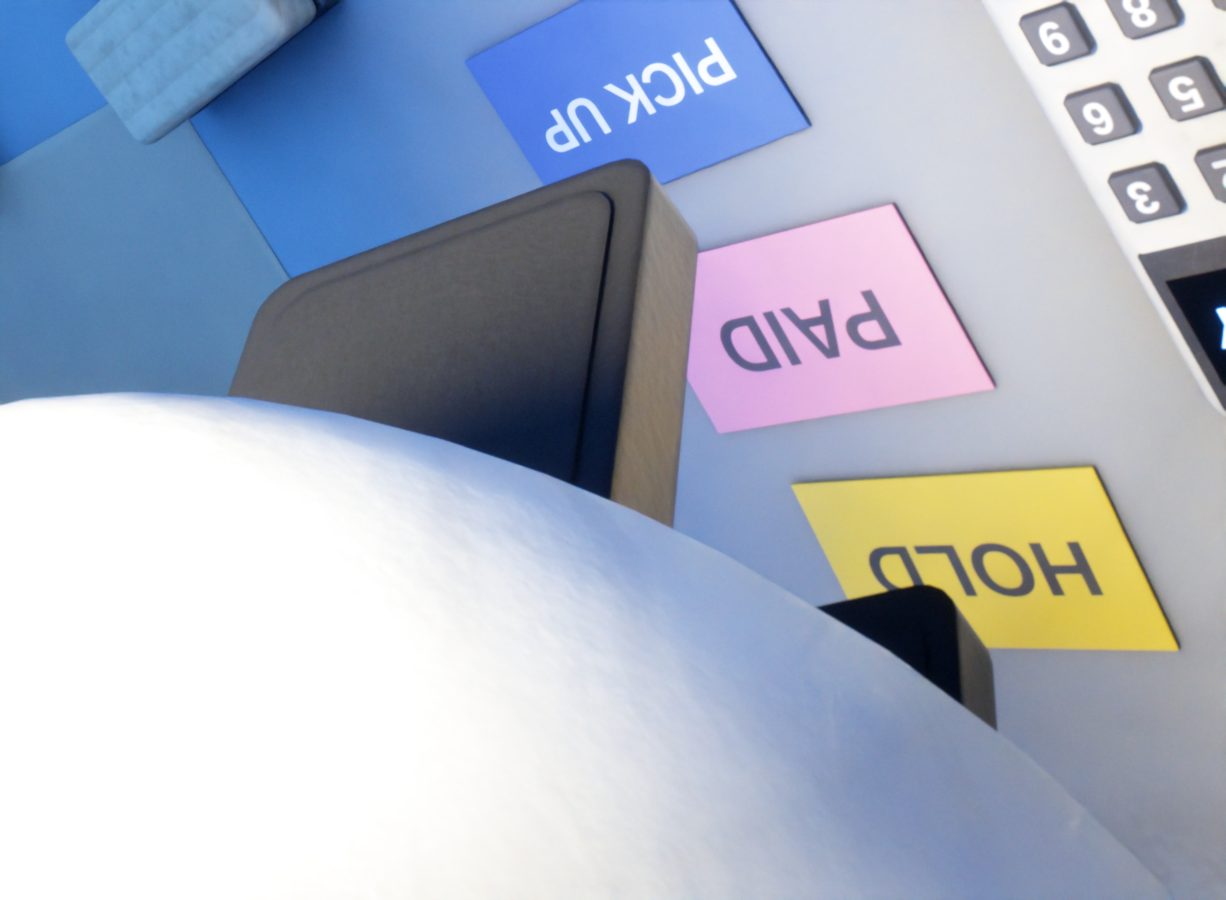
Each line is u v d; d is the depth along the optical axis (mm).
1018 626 556
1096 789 568
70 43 661
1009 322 515
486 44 588
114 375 799
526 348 70
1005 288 511
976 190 503
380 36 615
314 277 84
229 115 680
